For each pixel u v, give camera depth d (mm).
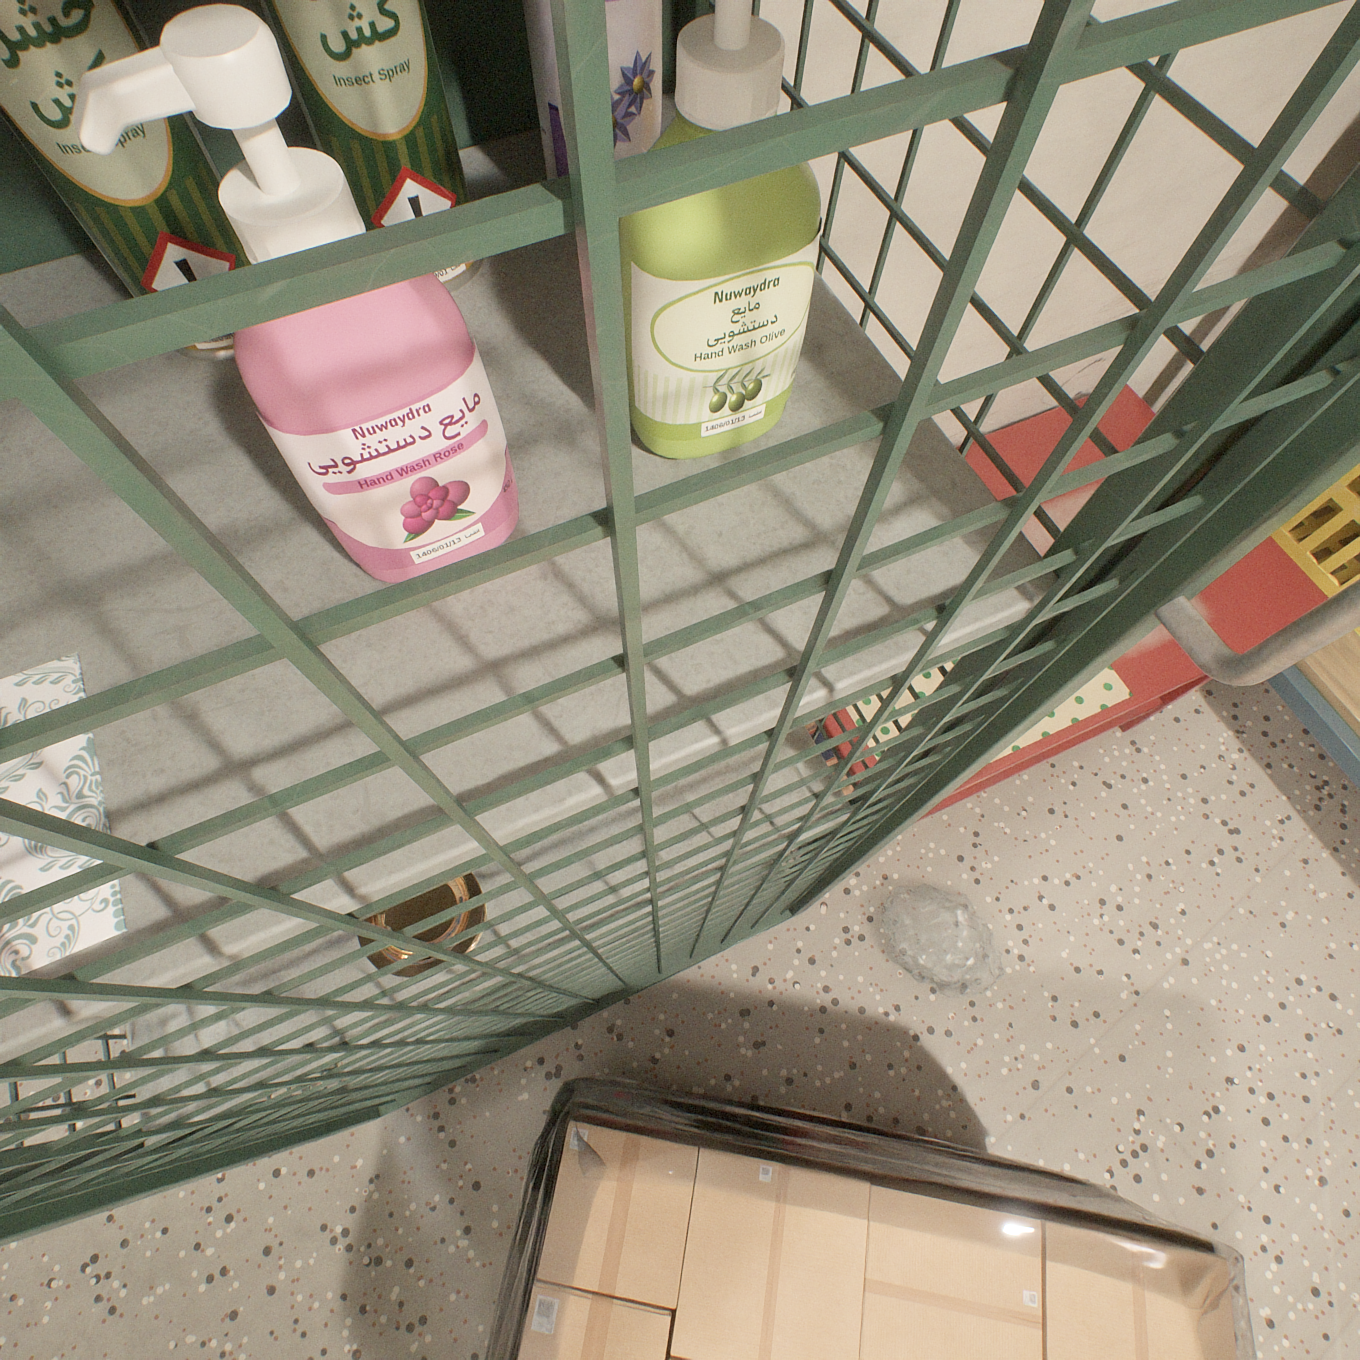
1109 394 143
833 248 674
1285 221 943
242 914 192
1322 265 142
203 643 323
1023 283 829
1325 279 146
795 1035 1131
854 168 373
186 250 340
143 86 170
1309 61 726
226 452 365
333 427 244
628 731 308
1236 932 1190
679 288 273
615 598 333
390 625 327
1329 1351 982
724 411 333
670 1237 647
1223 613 938
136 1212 1041
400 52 313
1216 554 263
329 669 113
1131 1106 1094
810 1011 1144
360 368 234
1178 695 1178
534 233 72
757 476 122
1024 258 794
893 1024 1137
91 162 300
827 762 1254
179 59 169
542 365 387
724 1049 1123
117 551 342
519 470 361
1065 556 233
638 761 213
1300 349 215
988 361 929
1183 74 674
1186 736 1322
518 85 444
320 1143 1074
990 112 622
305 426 243
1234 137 219
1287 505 239
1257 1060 1118
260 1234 1031
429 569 324
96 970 185
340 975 646
